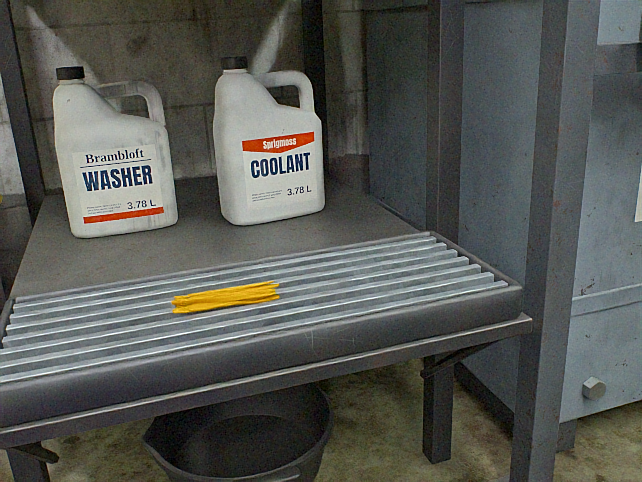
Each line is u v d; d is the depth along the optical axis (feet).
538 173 2.787
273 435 4.042
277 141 3.525
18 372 2.101
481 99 3.541
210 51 4.842
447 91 2.988
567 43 2.494
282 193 3.633
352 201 4.011
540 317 2.932
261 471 3.720
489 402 4.189
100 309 2.476
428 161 3.190
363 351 2.327
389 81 4.684
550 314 2.918
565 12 2.464
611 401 3.669
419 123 4.320
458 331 2.450
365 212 3.774
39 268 3.138
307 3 4.705
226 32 4.835
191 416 4.080
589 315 3.388
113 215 3.523
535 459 3.200
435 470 3.674
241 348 2.155
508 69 3.255
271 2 4.872
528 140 3.186
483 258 3.779
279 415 4.228
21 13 4.351
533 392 3.076
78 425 2.033
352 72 5.258
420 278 2.627
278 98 5.127
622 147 3.102
